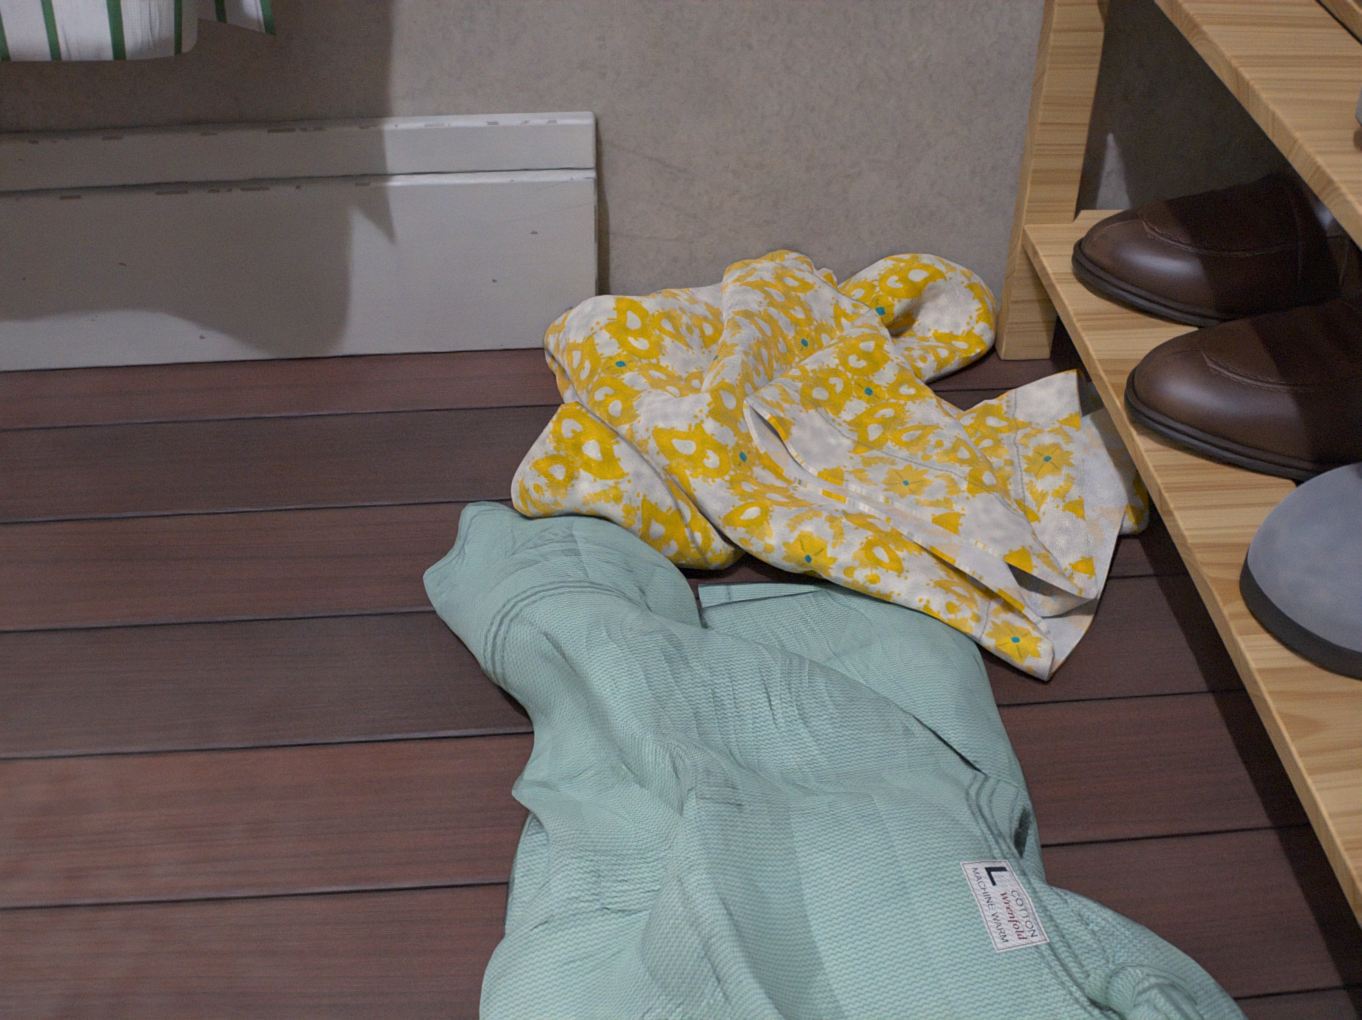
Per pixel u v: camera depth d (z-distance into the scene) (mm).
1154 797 715
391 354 965
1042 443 853
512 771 718
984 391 952
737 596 802
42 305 917
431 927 653
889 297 949
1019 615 774
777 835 583
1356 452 738
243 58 861
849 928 566
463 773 717
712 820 569
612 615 667
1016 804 635
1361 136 586
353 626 786
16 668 758
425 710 745
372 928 652
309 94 878
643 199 939
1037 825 702
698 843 559
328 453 890
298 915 656
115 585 804
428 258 926
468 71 880
